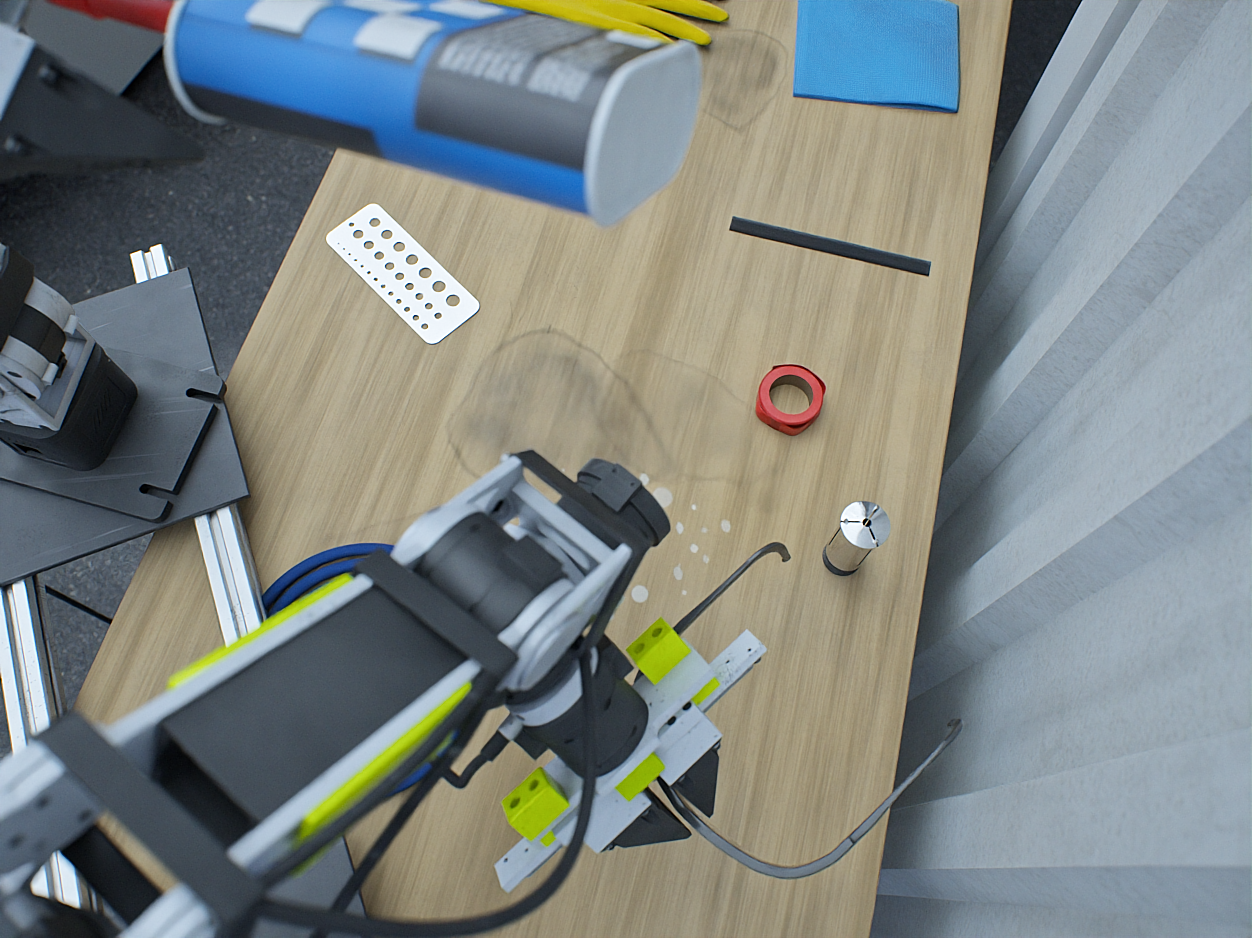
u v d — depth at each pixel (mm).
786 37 1012
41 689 713
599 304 885
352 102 322
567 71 305
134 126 357
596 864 703
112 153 352
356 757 336
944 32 1006
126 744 311
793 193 936
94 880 336
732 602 780
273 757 326
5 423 707
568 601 427
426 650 385
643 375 857
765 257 907
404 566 405
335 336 867
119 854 344
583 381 854
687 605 778
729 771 730
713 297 889
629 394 850
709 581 786
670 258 905
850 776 730
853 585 787
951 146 961
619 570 458
